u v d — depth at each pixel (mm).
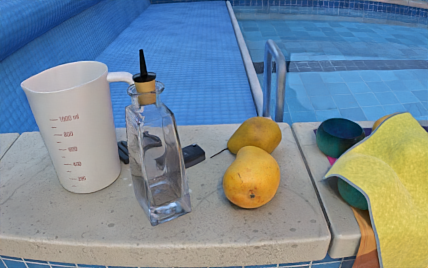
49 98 380
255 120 517
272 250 396
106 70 428
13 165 533
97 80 406
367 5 2638
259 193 403
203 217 427
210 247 391
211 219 423
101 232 404
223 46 1426
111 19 1656
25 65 866
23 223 412
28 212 431
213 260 403
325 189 465
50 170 520
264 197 407
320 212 426
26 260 447
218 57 1293
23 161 543
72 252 398
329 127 566
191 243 391
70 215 430
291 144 568
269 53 774
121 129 630
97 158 448
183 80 1094
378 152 485
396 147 457
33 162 540
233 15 2052
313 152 546
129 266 412
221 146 569
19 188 478
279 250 396
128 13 1967
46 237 393
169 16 2089
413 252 400
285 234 396
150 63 1262
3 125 724
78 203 451
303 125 624
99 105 421
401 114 512
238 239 393
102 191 474
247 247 392
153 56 1338
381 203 392
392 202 394
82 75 482
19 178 500
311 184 478
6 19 732
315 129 609
